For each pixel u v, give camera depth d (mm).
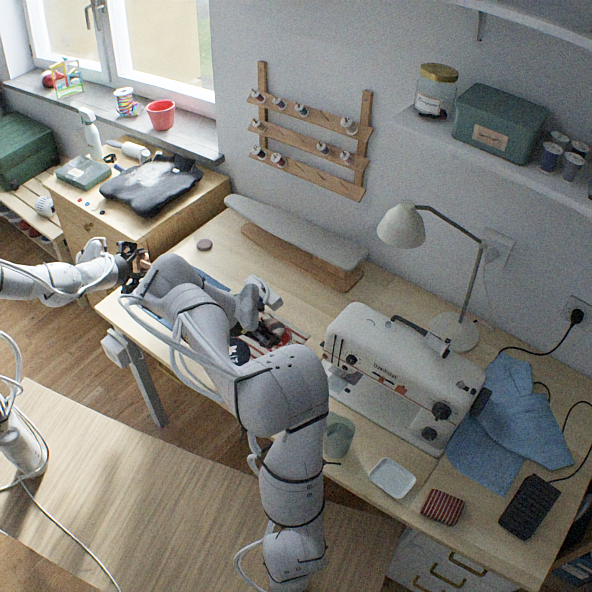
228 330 694
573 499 1023
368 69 1152
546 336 1310
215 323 672
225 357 608
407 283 1510
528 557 935
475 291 1389
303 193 1584
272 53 1293
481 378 1037
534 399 1196
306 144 1397
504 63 926
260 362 579
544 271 1193
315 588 1021
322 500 715
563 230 1087
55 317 2355
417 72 1077
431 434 1092
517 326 1361
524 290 1272
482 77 982
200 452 1905
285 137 1426
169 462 1240
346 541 1104
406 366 1059
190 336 677
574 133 922
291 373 568
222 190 1739
